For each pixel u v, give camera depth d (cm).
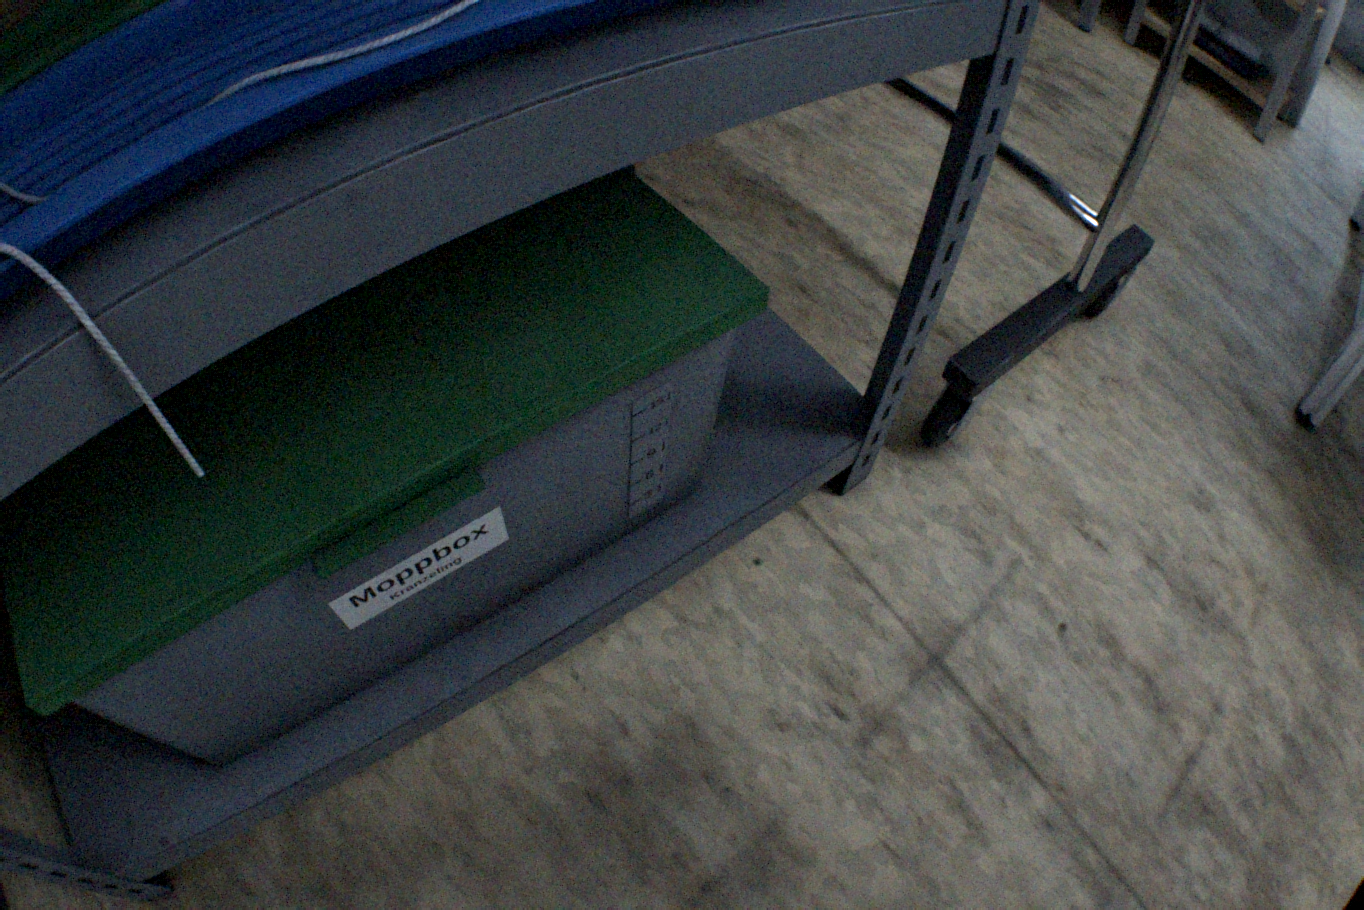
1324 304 98.9
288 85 20.3
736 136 111.8
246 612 37.4
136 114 24.5
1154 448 79.1
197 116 19.7
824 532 73.3
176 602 33.0
